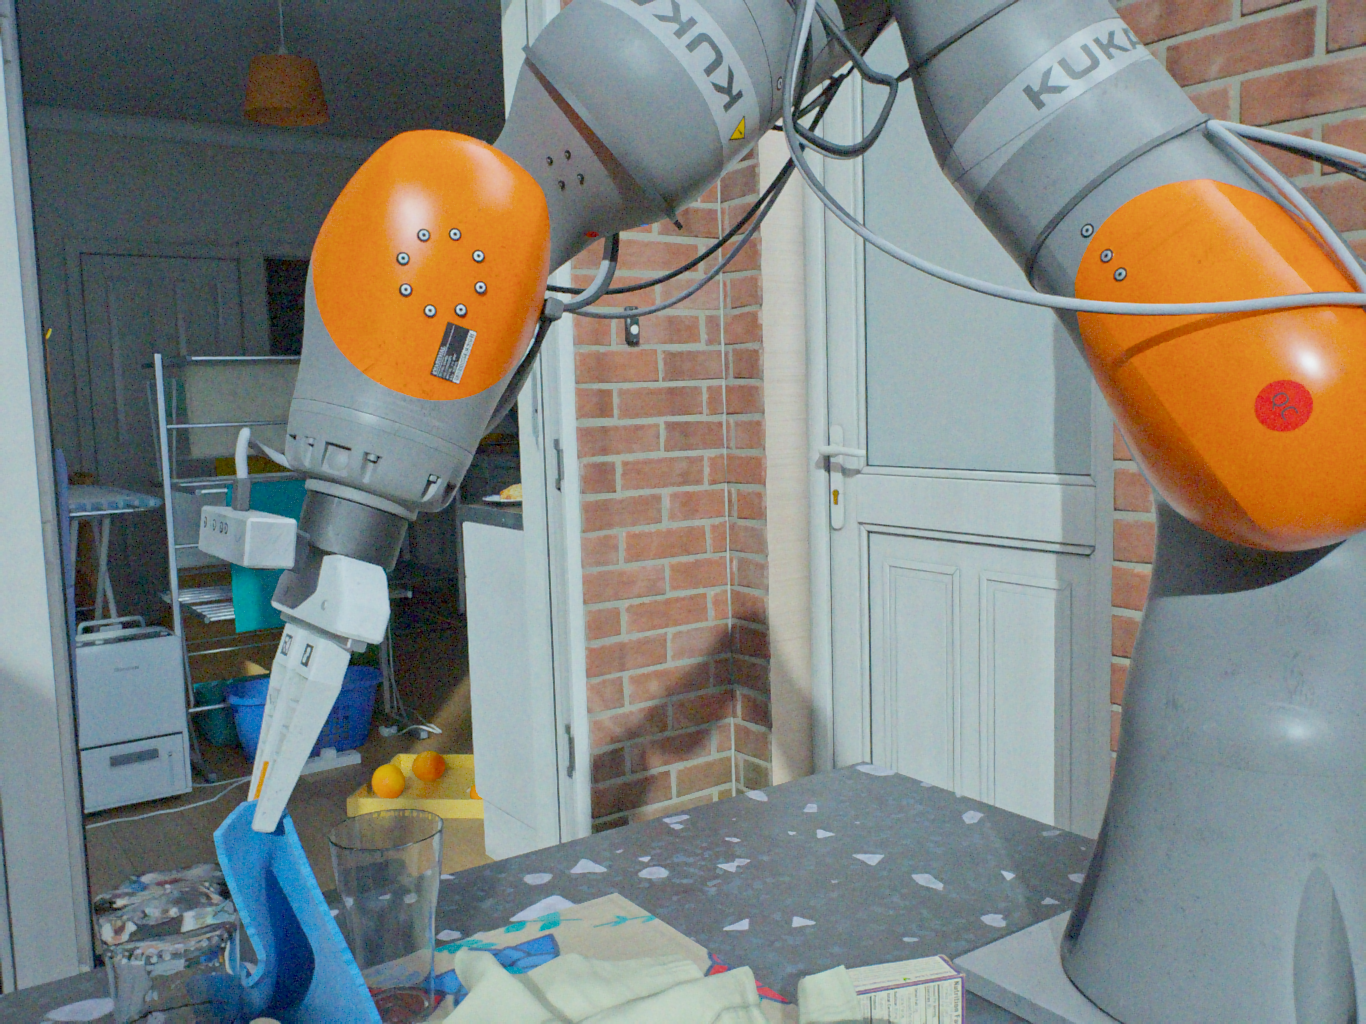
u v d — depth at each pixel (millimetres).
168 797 3600
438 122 6569
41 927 1755
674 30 661
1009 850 998
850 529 2482
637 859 1002
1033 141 686
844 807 1112
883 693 2468
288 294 8068
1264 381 591
